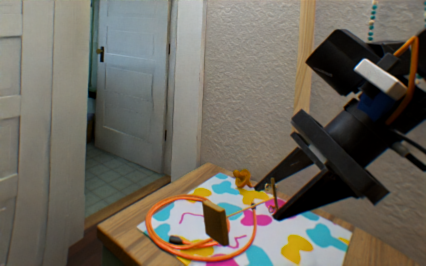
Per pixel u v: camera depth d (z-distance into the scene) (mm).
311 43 615
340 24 624
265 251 521
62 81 1536
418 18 545
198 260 492
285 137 699
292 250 529
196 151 842
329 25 638
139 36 2663
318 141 342
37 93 1402
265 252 519
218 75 816
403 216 569
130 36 2726
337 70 356
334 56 358
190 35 852
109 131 2885
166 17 2479
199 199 646
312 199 351
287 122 696
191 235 547
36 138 1411
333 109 634
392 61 296
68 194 1606
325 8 643
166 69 2504
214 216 302
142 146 2643
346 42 353
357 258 539
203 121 849
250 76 755
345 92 357
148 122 2609
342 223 612
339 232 583
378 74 288
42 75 1415
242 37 769
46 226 1517
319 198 357
